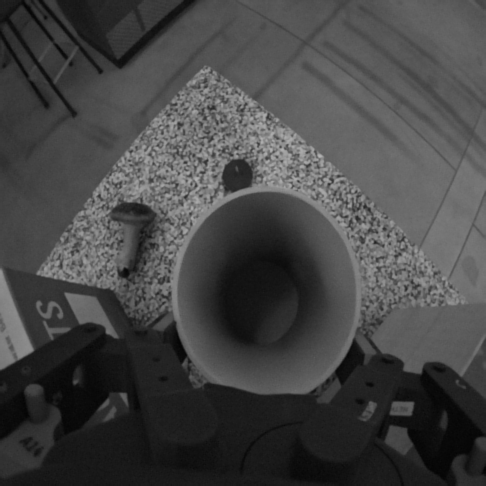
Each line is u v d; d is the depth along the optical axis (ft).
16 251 3.951
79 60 4.643
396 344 0.586
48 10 3.007
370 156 4.015
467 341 0.368
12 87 4.673
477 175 3.910
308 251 0.544
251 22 4.598
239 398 0.225
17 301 0.379
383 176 3.949
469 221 3.771
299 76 4.320
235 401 0.220
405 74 4.302
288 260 0.694
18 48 4.930
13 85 4.683
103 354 0.291
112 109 4.348
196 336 0.421
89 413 0.266
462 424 0.188
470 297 3.555
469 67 4.349
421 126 4.096
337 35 4.490
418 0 4.721
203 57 4.467
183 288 0.412
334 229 0.398
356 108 4.178
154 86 4.392
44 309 0.440
